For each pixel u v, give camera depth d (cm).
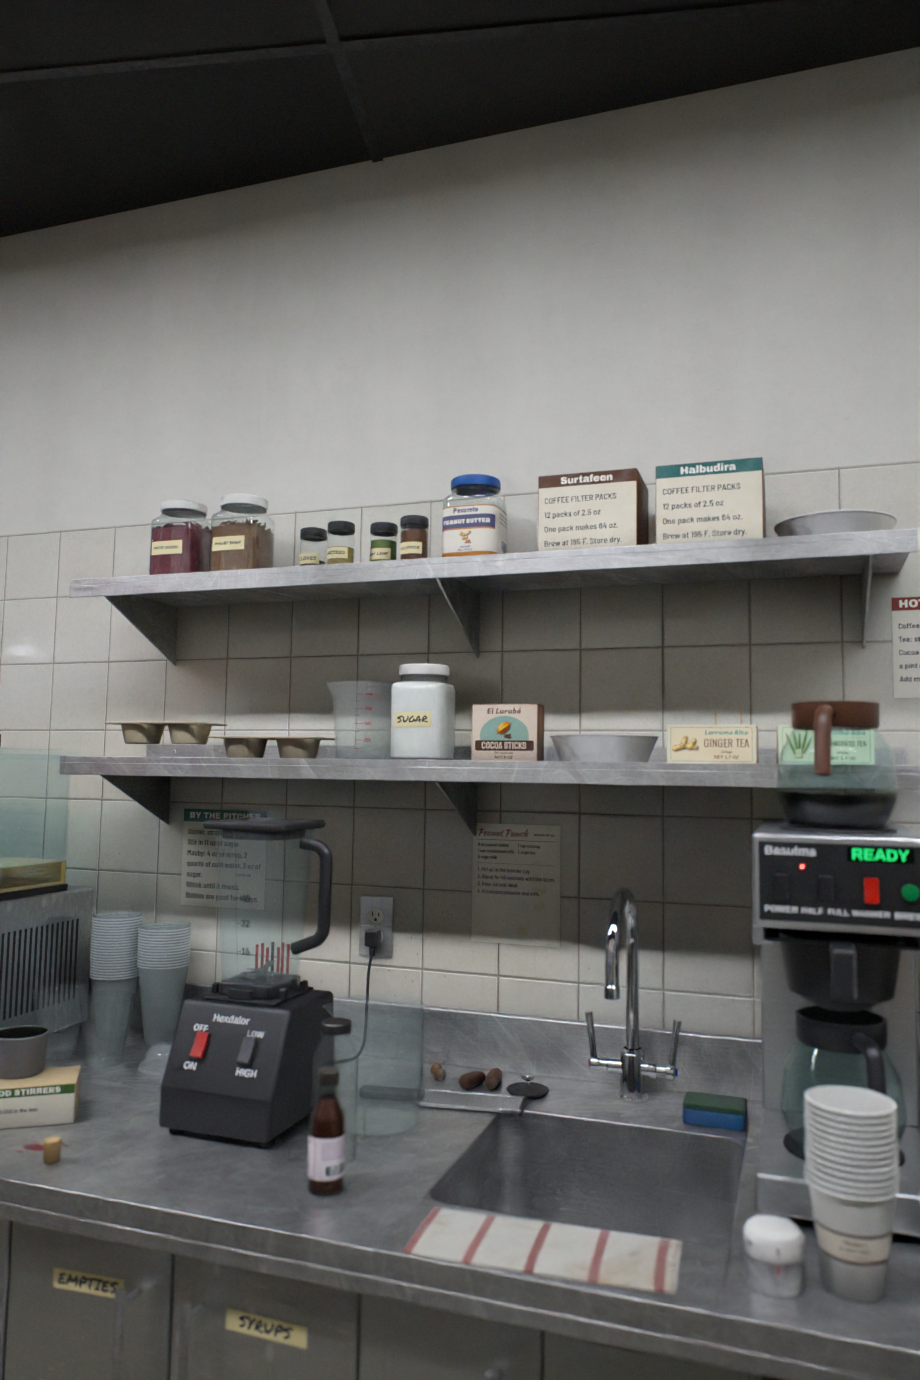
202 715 205.2
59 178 212.0
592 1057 164.1
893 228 168.7
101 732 213.2
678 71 176.9
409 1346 109.7
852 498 166.9
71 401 224.3
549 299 188.3
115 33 169.8
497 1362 106.4
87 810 212.5
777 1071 140.3
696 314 178.6
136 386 218.7
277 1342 114.9
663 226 182.2
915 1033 135.1
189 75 179.9
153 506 214.2
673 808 171.9
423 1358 109.1
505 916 179.8
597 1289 101.7
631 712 175.9
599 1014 172.9
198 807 203.5
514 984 178.3
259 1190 124.4
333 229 205.6
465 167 196.8
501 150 194.5
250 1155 135.6
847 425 168.3
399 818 188.6
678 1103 159.8
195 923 201.2
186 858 203.1
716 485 156.2
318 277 205.7
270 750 198.6
